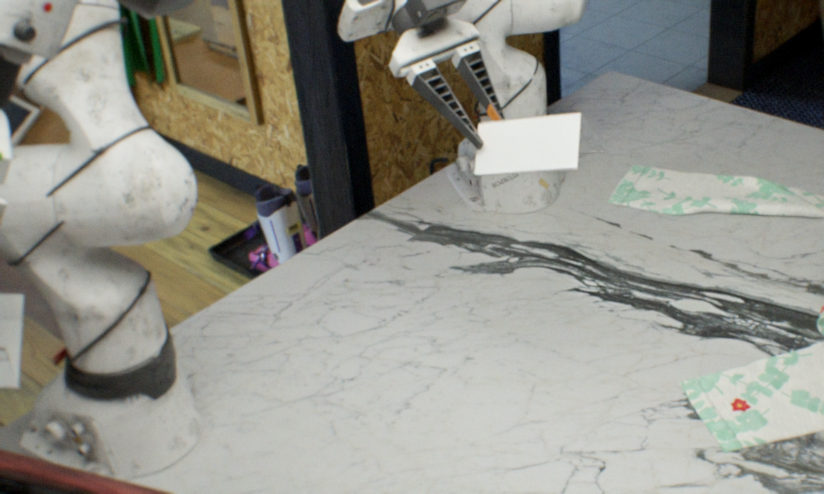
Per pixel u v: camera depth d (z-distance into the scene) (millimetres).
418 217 1788
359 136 2650
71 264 1190
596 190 1845
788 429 1324
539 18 1645
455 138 2956
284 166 3490
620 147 1976
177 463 1314
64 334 1225
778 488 1248
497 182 1771
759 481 1258
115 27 1173
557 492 1253
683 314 1538
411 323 1540
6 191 1129
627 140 1999
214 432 1359
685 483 1259
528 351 1477
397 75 1326
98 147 1129
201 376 1454
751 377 1410
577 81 4400
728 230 1724
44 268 1168
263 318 1561
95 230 1145
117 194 1131
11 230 1140
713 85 4326
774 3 4282
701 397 1380
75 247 1179
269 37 3246
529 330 1517
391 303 1583
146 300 1237
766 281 1601
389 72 2680
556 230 1740
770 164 1904
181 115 3772
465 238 1728
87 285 1198
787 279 1603
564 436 1333
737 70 4236
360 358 1476
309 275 1652
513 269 1649
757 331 1499
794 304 1550
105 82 1149
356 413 1381
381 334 1520
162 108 3838
